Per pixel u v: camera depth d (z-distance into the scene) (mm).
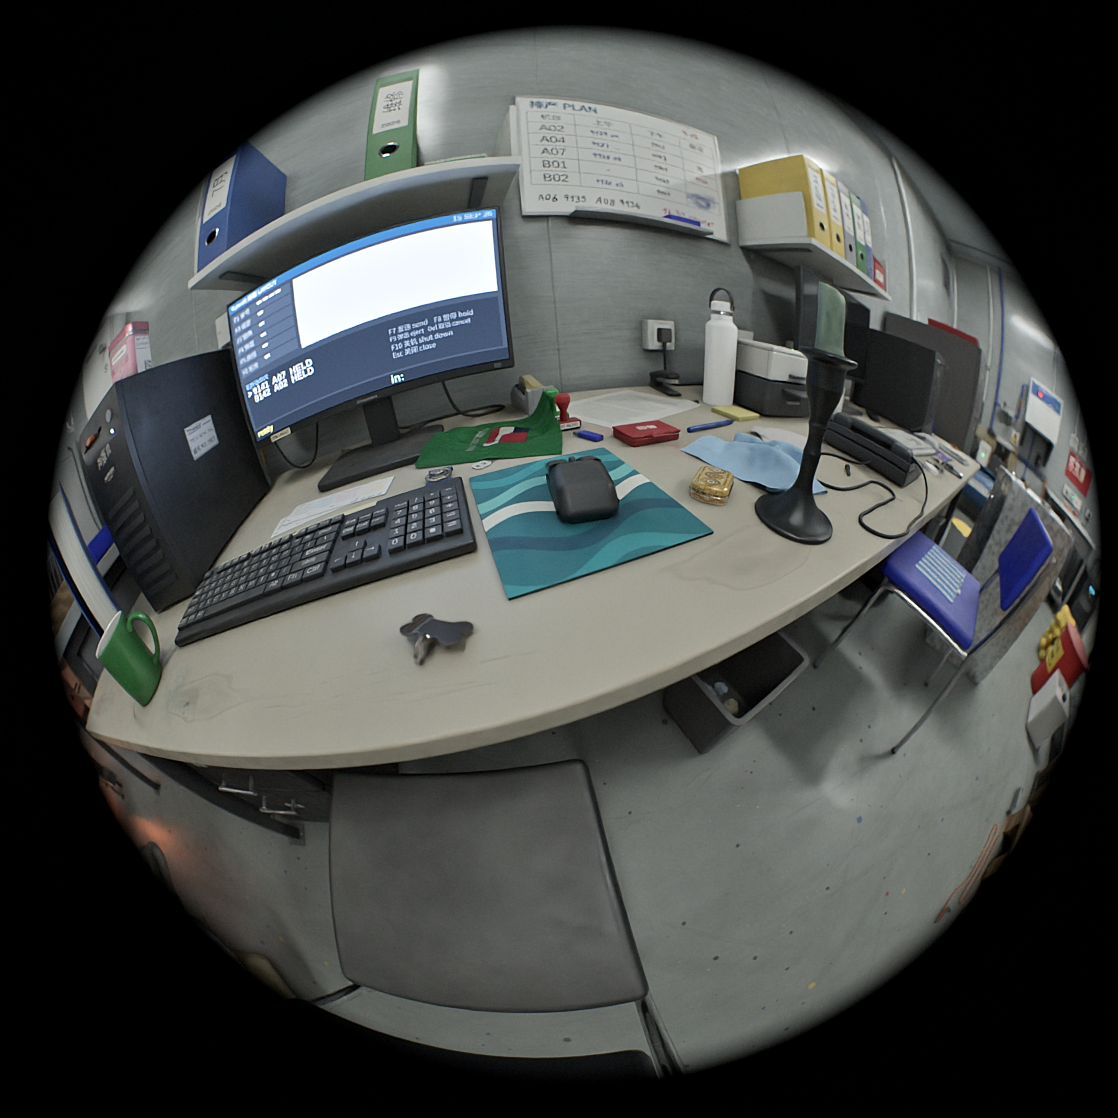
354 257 299
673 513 318
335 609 243
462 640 218
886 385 759
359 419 659
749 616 216
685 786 706
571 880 252
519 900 229
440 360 473
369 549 275
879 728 668
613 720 888
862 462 421
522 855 279
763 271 693
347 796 311
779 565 254
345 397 447
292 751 138
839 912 262
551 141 333
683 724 811
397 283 362
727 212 543
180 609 238
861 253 420
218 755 115
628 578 257
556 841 294
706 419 580
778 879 428
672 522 306
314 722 159
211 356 258
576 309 679
